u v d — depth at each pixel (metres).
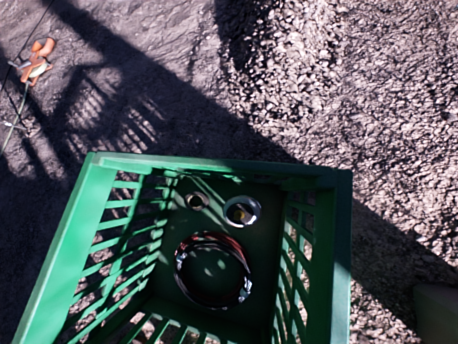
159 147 0.429
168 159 0.157
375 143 0.312
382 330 0.246
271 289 0.285
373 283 0.262
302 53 0.363
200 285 0.313
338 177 0.119
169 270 0.334
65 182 0.476
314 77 0.367
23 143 0.571
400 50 0.348
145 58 0.536
